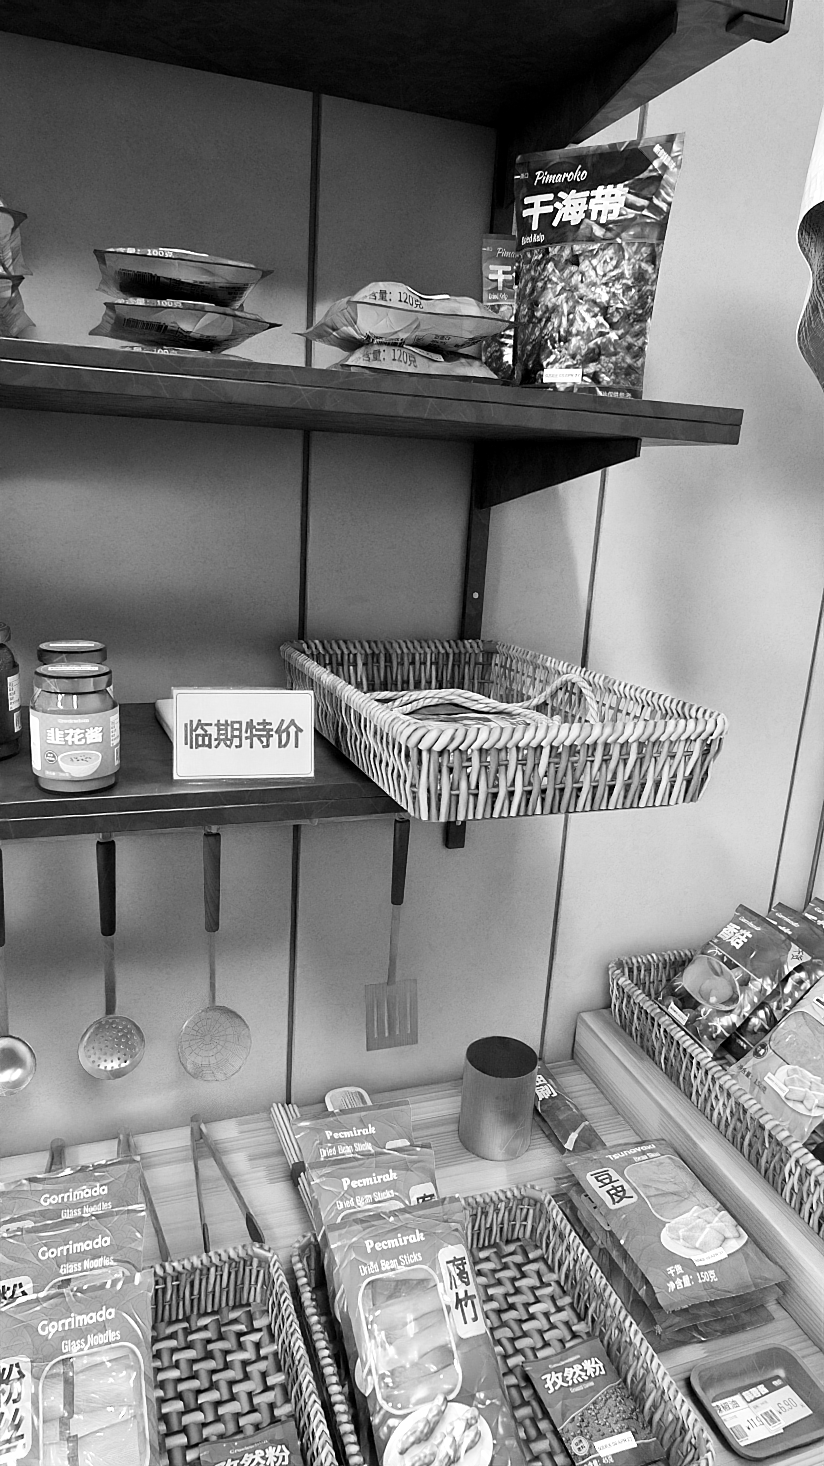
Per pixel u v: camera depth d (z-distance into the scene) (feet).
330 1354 2.975
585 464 3.169
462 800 2.409
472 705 3.565
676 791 2.636
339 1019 4.470
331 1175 3.356
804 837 5.159
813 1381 3.139
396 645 3.923
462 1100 4.261
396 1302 2.967
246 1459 2.772
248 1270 3.376
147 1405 2.668
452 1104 4.549
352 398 2.465
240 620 3.807
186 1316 3.317
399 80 3.202
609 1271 3.556
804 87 4.004
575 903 4.754
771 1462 2.946
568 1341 3.312
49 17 2.891
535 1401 3.085
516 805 2.473
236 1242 3.664
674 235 3.986
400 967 4.507
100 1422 2.634
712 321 4.151
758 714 4.823
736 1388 3.178
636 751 2.536
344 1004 4.457
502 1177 4.090
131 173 3.266
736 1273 3.333
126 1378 2.701
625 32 2.772
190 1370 3.124
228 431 3.598
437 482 3.928
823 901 5.021
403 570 3.981
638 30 2.755
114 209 3.277
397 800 2.572
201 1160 4.085
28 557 3.482
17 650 3.555
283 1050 4.412
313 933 4.300
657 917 4.960
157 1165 4.041
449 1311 2.955
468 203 3.670
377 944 4.429
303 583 3.874
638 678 4.521
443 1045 4.715
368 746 2.742
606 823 4.686
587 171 2.962
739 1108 3.848
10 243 2.434
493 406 2.598
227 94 3.299
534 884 4.639
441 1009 4.652
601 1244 3.656
